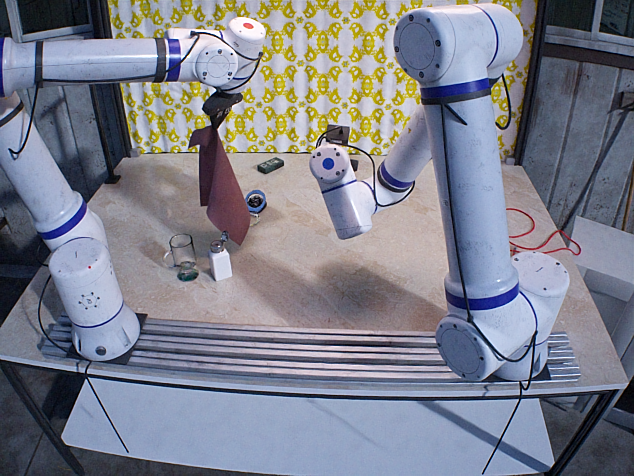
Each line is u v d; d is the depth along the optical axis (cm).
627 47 196.4
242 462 164.0
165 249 169.5
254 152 241.1
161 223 182.6
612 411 189.9
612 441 184.7
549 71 206.4
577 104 214.6
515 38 85.9
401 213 186.3
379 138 220.7
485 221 89.3
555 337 129.1
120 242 173.1
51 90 222.9
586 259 169.0
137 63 95.2
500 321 94.8
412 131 114.6
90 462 182.6
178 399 185.7
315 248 169.3
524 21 183.4
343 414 180.9
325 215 185.6
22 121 102.2
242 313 144.2
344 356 125.7
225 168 149.3
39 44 85.2
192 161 223.2
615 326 170.3
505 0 178.7
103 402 182.6
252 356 127.4
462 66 80.0
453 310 99.2
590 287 168.1
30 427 193.5
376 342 130.1
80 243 117.0
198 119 220.5
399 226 179.4
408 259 164.0
